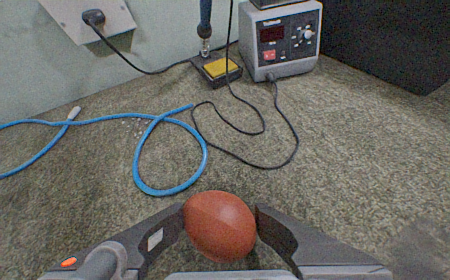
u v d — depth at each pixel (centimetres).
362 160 18.7
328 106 24.6
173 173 21.0
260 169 19.7
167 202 18.7
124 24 27.8
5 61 26.5
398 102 23.3
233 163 20.7
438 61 20.2
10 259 17.1
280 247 10.4
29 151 27.1
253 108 26.5
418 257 13.1
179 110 27.6
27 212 20.3
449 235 13.7
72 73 32.0
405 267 12.9
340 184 17.4
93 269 5.3
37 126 31.2
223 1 35.5
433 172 17.0
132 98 32.9
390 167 17.8
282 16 24.2
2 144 29.2
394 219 14.9
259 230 12.5
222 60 32.0
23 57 27.2
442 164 17.3
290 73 29.1
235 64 30.4
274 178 18.8
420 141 19.2
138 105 31.1
